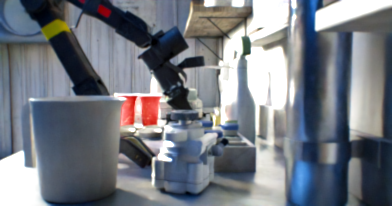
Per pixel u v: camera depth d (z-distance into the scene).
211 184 0.541
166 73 0.833
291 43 0.450
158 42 0.819
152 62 0.831
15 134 1.963
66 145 0.441
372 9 0.193
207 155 0.497
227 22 1.352
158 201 0.466
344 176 0.439
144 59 0.839
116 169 0.499
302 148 0.436
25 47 1.934
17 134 1.963
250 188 0.522
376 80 0.463
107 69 1.967
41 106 0.441
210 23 1.377
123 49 1.965
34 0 0.818
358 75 0.507
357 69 0.510
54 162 0.446
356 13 0.209
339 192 0.435
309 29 0.426
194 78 1.998
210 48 1.991
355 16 0.210
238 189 0.517
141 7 1.946
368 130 0.482
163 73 0.832
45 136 0.445
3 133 1.954
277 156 0.737
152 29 1.964
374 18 0.208
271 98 0.940
